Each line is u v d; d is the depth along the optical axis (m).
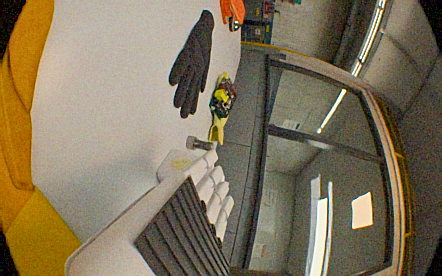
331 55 2.720
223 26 0.419
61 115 0.055
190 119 0.318
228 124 0.892
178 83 0.236
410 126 0.647
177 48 0.204
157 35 0.149
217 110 0.449
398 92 0.873
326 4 1.768
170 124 0.237
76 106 0.069
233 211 0.647
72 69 0.056
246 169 0.744
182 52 0.211
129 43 0.110
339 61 2.488
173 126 0.248
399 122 0.916
